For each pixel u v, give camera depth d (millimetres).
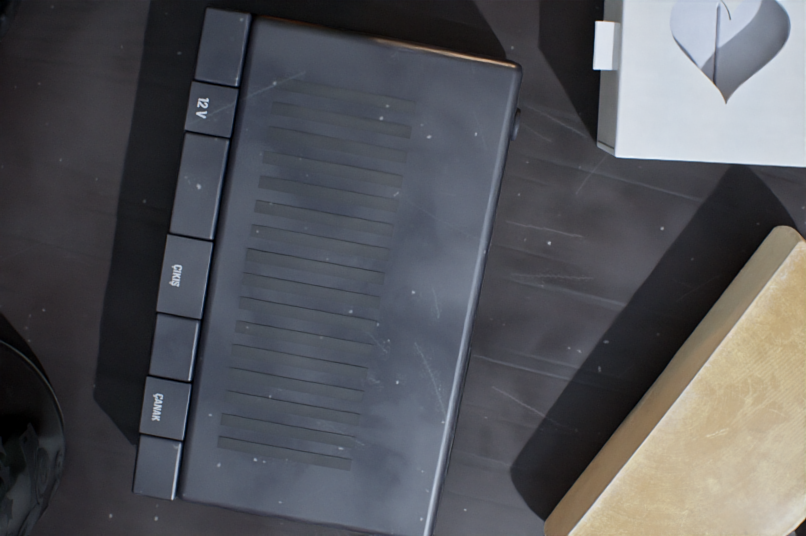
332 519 435
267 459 431
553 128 449
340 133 414
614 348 463
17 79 437
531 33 443
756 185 456
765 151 413
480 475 468
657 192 454
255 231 418
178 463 430
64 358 454
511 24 443
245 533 468
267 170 415
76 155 443
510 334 460
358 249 420
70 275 449
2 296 449
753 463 442
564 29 444
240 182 415
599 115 446
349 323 424
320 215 418
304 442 430
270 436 429
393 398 429
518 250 456
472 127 416
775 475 444
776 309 433
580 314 460
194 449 429
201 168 414
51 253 448
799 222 459
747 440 440
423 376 428
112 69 438
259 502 433
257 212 417
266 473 431
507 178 451
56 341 453
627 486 442
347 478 433
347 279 422
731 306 445
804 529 478
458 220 420
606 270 458
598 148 451
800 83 410
